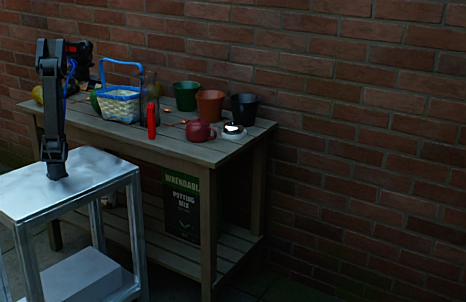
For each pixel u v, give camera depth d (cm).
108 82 238.2
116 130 180.8
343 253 199.6
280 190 205.3
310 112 184.5
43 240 243.4
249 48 189.1
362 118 174.3
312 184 196.0
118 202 236.5
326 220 198.3
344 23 165.7
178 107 200.8
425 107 161.5
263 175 200.5
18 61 271.3
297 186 200.3
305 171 195.3
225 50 195.1
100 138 187.6
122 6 216.1
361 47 165.6
